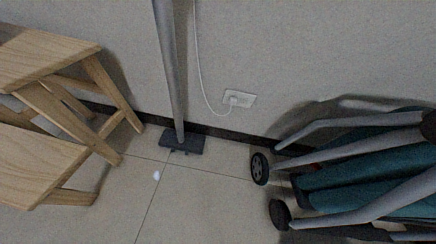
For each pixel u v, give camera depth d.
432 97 0.356
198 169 0.603
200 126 0.667
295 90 0.413
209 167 0.615
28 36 0.317
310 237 0.486
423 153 0.201
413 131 0.183
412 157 0.211
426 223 0.279
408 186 0.192
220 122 0.625
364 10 0.248
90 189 0.501
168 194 0.522
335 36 0.287
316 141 0.613
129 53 0.410
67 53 0.288
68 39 0.332
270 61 0.354
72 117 0.335
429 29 0.253
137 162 0.589
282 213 0.447
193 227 0.464
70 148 0.369
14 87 0.217
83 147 0.375
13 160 0.331
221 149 0.686
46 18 0.366
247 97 0.460
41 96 0.267
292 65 0.353
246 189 0.570
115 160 0.539
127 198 0.496
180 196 0.522
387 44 0.282
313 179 0.381
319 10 0.258
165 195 0.518
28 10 0.357
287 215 0.446
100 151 0.451
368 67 0.324
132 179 0.541
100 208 0.467
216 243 0.444
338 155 0.279
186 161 0.620
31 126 0.479
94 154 0.590
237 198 0.542
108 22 0.346
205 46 0.352
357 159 0.286
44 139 0.377
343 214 0.274
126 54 0.414
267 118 0.543
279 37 0.306
